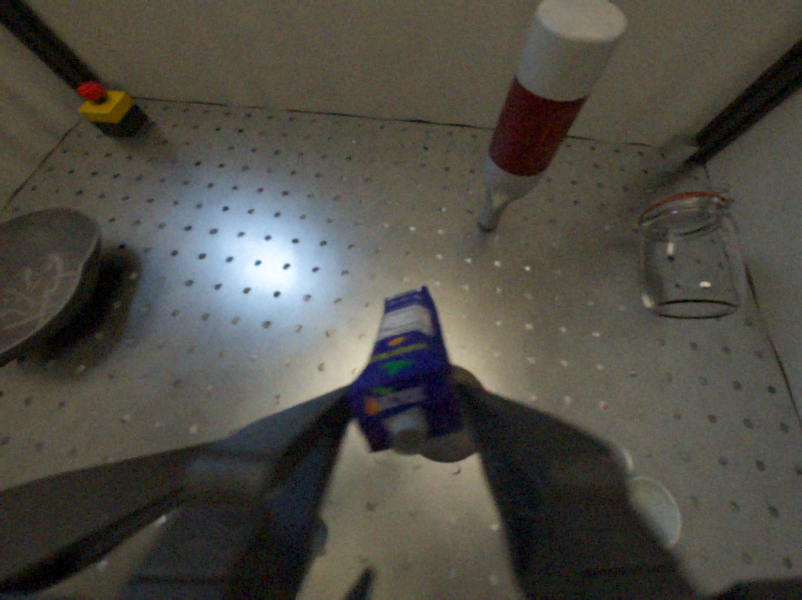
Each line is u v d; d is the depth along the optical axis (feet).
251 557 0.178
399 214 1.565
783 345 1.249
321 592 0.939
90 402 1.169
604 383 1.215
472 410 0.369
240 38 1.517
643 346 1.281
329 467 0.322
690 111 1.565
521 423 0.263
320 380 1.213
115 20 1.503
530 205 1.597
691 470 1.086
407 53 1.503
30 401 1.185
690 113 1.575
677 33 1.259
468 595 0.939
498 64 1.485
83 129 1.831
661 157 1.759
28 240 1.346
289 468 0.228
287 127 1.840
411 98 1.739
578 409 1.173
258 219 1.546
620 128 1.713
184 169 1.690
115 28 1.544
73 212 1.327
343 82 1.690
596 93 1.564
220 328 1.301
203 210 1.569
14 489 0.197
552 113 0.812
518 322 1.322
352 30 1.428
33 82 1.619
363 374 0.393
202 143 1.779
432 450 0.940
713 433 1.138
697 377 1.227
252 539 0.179
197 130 1.827
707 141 1.596
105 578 0.944
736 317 1.339
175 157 1.730
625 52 1.365
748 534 1.004
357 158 1.732
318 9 1.366
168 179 1.659
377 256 1.458
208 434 1.126
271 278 1.404
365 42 1.470
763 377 1.227
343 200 1.602
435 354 0.396
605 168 1.716
